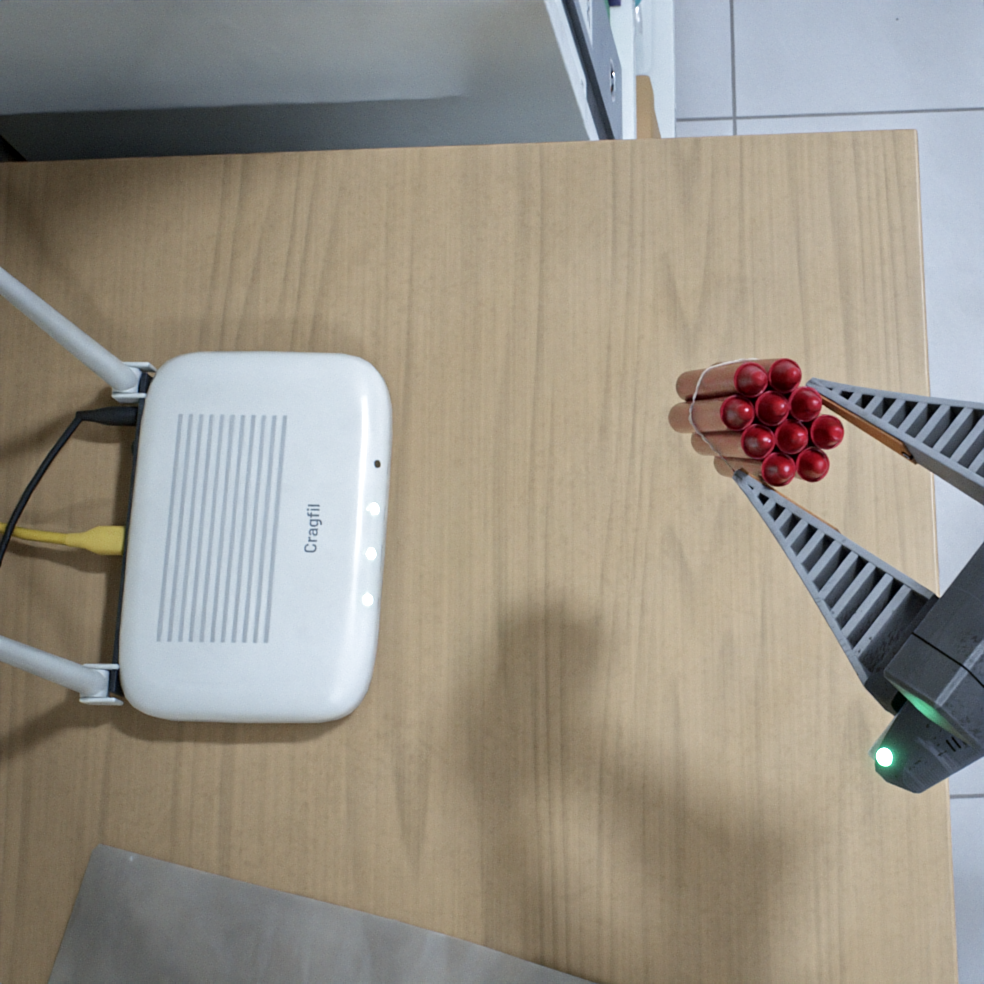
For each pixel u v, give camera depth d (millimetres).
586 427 985
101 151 1123
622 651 959
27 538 960
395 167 1017
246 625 932
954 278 1803
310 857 937
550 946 927
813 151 1017
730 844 937
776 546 970
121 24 979
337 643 930
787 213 1010
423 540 972
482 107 1085
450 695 954
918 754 659
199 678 927
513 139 1128
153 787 946
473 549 971
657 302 999
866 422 729
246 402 958
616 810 941
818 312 997
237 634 932
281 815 942
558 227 1009
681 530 972
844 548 710
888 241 1006
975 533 1749
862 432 983
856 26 1862
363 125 1102
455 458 982
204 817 942
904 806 940
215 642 931
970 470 701
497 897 932
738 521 973
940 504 1755
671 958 925
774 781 944
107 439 985
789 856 935
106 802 944
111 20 974
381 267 1005
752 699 953
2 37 987
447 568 969
